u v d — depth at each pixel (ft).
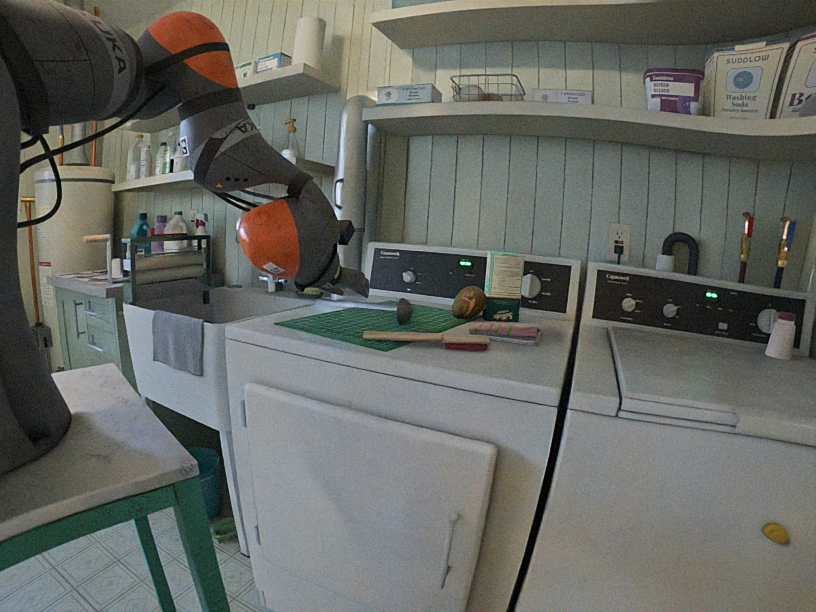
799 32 2.823
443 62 4.250
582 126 3.366
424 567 2.379
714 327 3.116
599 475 1.957
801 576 1.571
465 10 3.310
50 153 1.168
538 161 4.053
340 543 2.635
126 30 6.570
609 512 1.956
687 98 2.772
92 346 4.694
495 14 3.317
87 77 1.267
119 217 7.294
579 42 3.596
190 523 1.197
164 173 5.626
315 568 2.804
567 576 2.106
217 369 3.726
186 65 1.776
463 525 2.212
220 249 6.090
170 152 5.532
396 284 4.434
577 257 4.062
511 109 3.341
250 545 3.274
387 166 4.754
